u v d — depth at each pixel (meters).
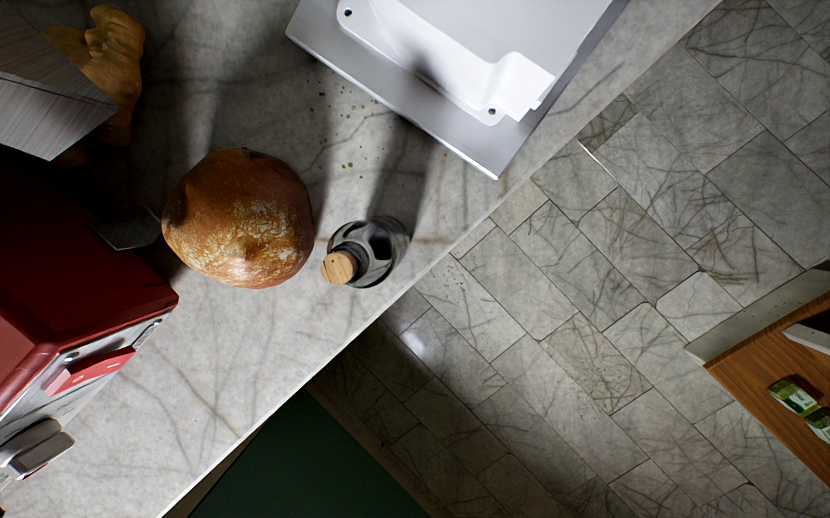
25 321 0.176
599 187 0.970
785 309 0.887
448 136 0.208
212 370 0.276
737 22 0.870
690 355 0.991
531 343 1.069
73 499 0.315
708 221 0.946
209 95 0.240
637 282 0.996
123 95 0.219
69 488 0.313
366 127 0.228
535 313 1.053
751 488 1.046
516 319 1.064
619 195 0.966
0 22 0.153
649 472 1.082
